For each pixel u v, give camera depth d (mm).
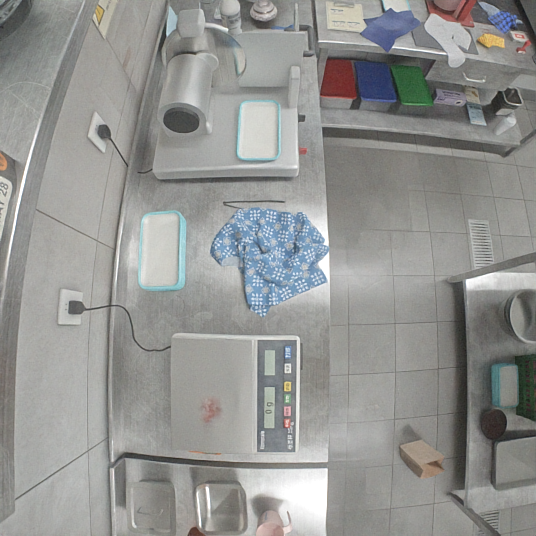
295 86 853
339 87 1679
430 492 1547
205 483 767
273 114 953
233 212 982
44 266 572
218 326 916
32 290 535
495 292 1576
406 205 1886
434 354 1709
